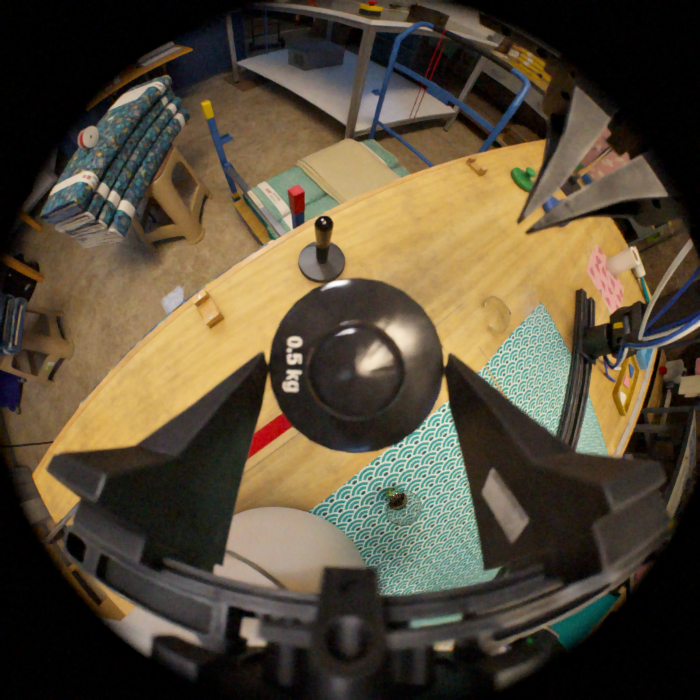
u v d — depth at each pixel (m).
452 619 0.303
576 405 0.388
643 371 0.467
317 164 0.983
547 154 0.065
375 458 0.333
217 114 1.284
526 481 0.051
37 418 0.808
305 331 0.104
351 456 0.329
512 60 0.839
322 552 0.203
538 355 0.395
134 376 0.298
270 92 1.382
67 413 0.878
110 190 0.502
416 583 0.310
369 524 0.318
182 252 1.115
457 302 0.383
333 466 0.324
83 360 0.945
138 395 0.296
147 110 0.471
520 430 0.059
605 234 0.518
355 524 0.315
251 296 0.341
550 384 0.392
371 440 0.104
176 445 0.054
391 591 0.303
